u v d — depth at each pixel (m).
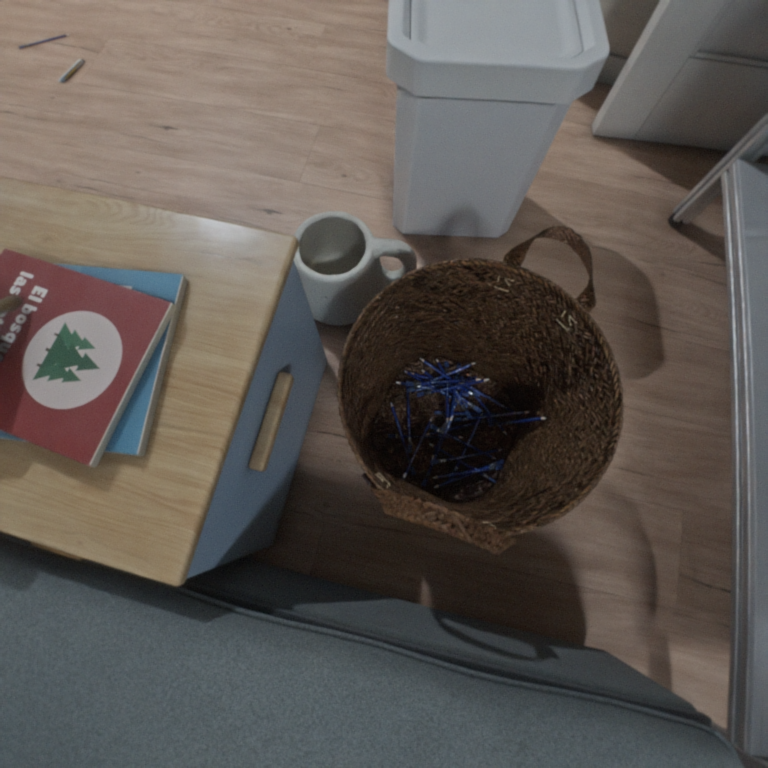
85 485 0.441
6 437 0.440
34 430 0.430
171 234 0.524
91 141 1.113
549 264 1.021
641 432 0.911
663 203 1.074
